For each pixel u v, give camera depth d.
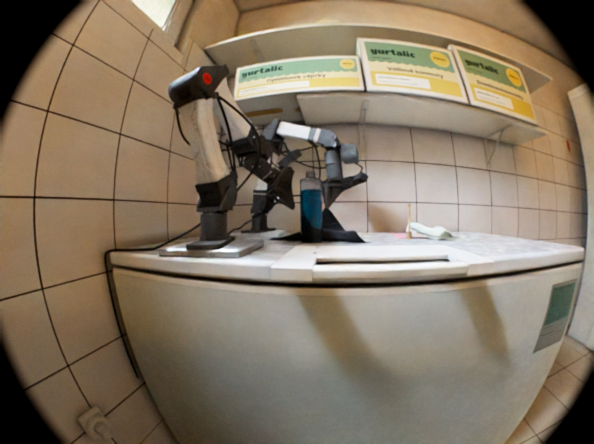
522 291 0.282
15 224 0.160
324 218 0.738
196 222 0.896
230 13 0.876
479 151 0.867
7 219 0.141
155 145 0.601
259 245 0.514
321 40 0.764
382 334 0.333
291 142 1.015
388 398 0.339
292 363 0.360
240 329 0.369
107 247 0.430
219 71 0.363
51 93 0.182
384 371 0.336
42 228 0.229
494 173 0.861
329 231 0.608
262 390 0.376
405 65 0.628
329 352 0.348
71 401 0.197
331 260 0.333
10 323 0.122
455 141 0.889
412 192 0.950
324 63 0.676
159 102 0.572
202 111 0.364
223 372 0.386
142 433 0.363
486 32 0.729
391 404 0.339
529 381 0.276
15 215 0.160
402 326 0.327
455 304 0.310
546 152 0.756
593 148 0.475
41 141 0.198
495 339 0.297
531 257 0.272
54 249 0.261
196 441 0.446
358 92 0.687
